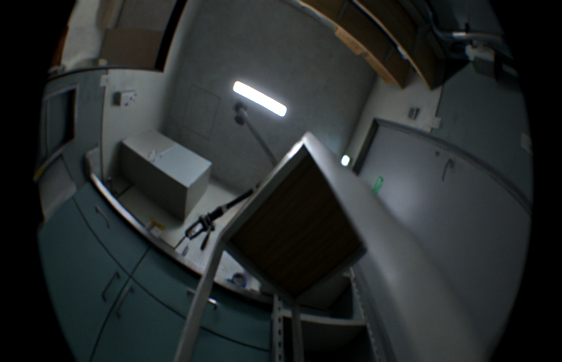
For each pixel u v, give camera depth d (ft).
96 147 1.912
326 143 6.129
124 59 3.483
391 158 3.857
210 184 5.923
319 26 4.671
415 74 2.969
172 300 1.238
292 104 5.640
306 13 4.446
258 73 5.239
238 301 1.708
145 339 0.738
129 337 0.616
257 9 4.403
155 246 1.521
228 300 1.649
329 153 0.758
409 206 2.849
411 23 1.875
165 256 1.567
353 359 2.342
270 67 5.184
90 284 0.532
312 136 1.161
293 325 1.691
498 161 0.618
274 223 1.601
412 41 2.025
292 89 5.464
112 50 3.081
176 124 5.638
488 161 0.854
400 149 3.561
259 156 6.234
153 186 3.494
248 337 1.403
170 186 3.511
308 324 2.190
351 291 3.426
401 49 2.174
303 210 1.562
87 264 0.609
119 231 1.256
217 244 1.461
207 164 4.883
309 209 1.561
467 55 0.905
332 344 2.606
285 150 6.187
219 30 4.580
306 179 1.460
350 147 5.890
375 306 2.722
